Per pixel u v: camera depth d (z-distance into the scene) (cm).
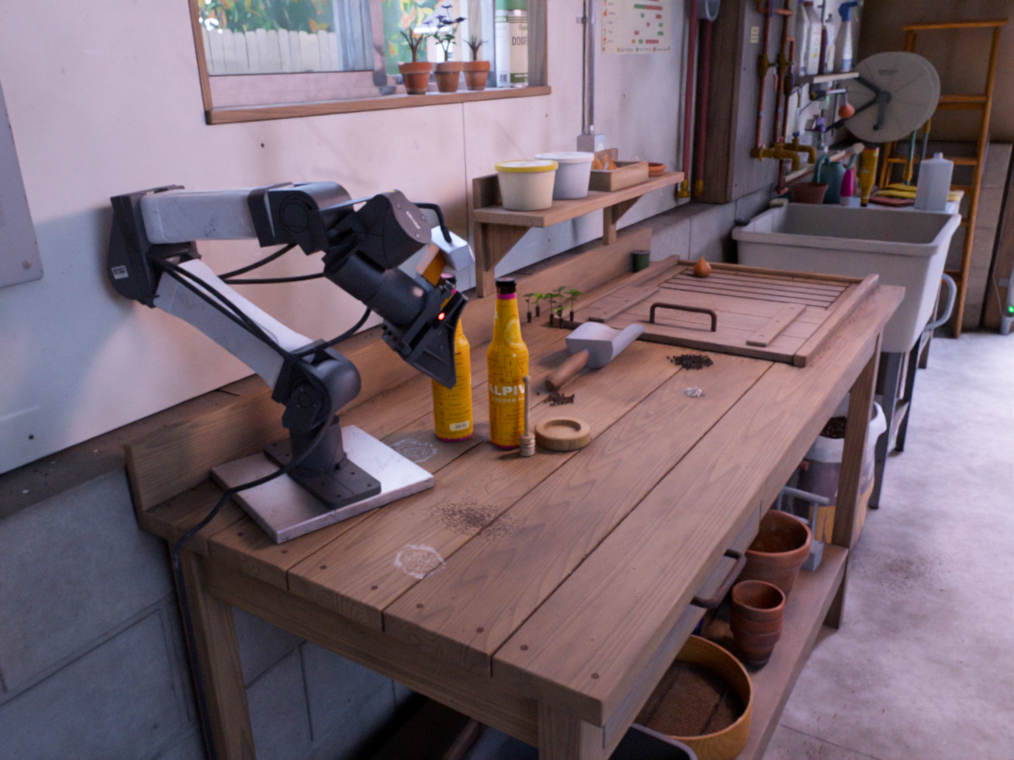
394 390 133.1
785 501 271.3
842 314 157.7
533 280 165.9
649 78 225.3
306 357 97.9
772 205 295.4
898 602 220.0
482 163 166.5
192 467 103.2
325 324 136.9
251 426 110.2
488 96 162.6
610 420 119.6
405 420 121.7
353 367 99.6
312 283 132.8
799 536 178.3
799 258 250.8
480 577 83.9
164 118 106.2
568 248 203.0
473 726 144.7
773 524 184.0
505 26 170.3
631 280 186.9
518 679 71.6
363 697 147.2
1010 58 396.4
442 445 113.3
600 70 201.3
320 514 93.4
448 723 151.7
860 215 290.0
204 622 103.0
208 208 93.2
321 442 98.9
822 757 172.3
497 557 87.2
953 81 411.6
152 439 97.7
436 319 94.7
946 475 284.9
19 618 90.8
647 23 218.2
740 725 140.5
